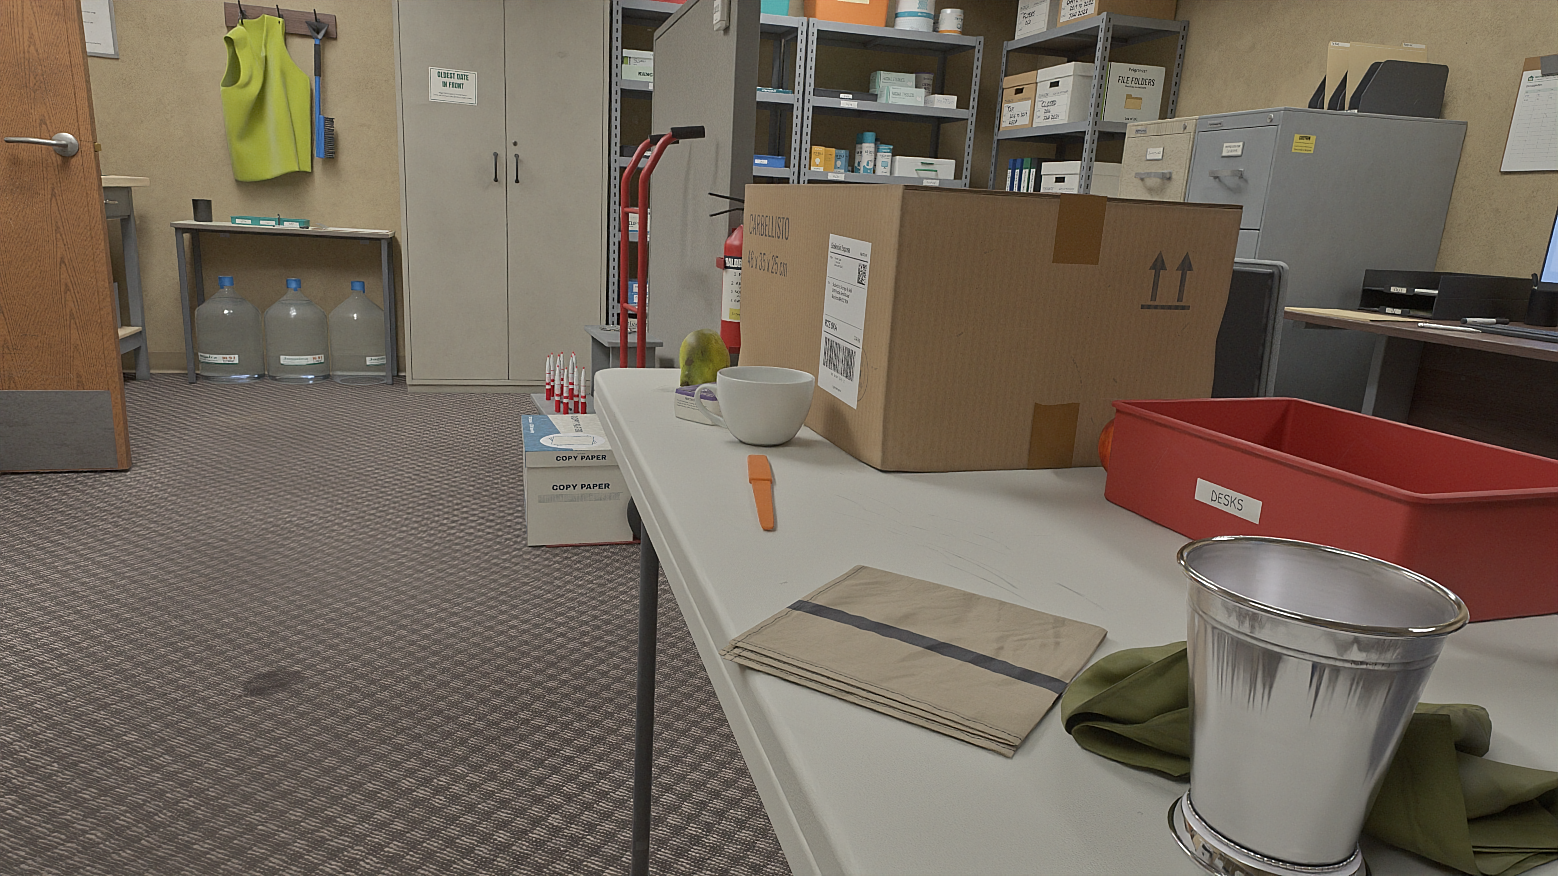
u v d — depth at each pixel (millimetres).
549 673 2035
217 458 3419
